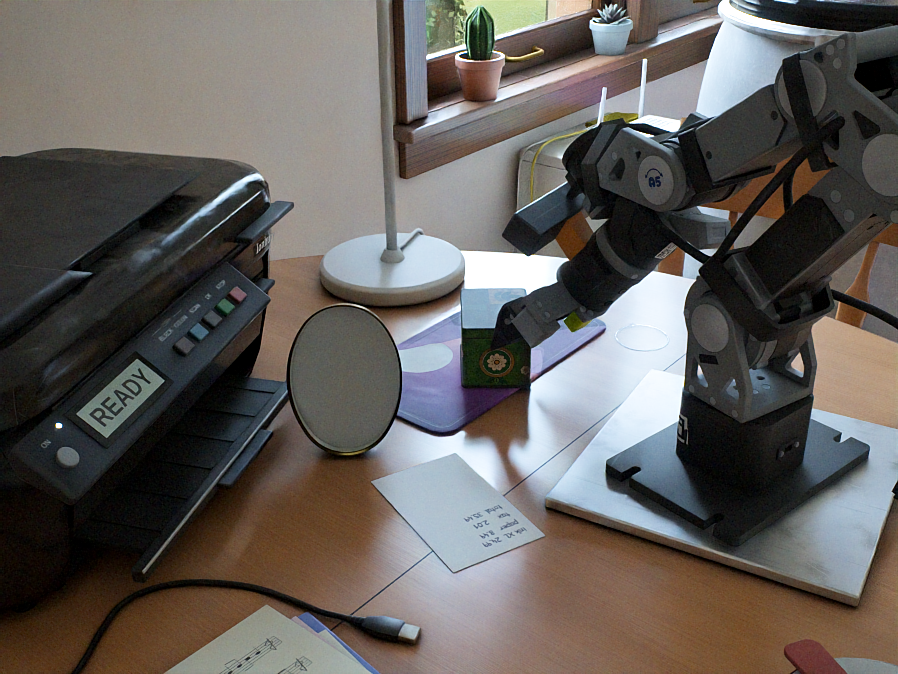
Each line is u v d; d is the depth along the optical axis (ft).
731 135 2.362
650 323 3.595
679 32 7.930
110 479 2.424
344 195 5.754
